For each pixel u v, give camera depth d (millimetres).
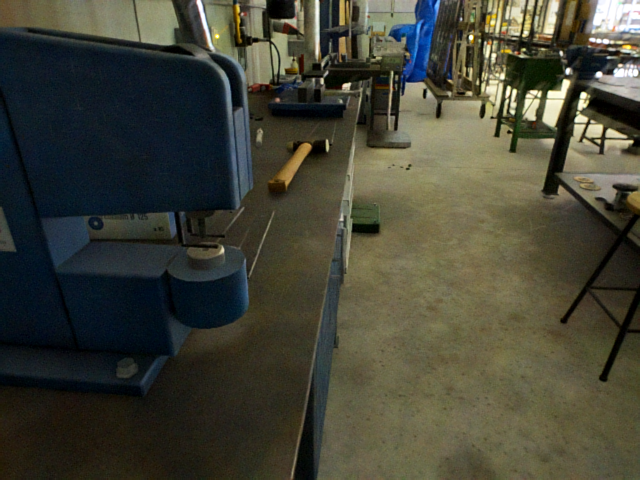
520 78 4376
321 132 1310
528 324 1974
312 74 1601
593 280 1833
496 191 3491
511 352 1809
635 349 1826
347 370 1716
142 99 313
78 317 406
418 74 9120
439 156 4375
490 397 1594
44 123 328
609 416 1518
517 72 4403
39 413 378
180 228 375
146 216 657
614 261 2487
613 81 2777
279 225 722
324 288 554
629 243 2286
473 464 1355
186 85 305
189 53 312
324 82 2572
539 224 2933
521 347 1836
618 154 4444
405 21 11987
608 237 2759
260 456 341
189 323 393
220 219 733
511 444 1418
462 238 2745
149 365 407
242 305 406
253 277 577
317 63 1701
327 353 1363
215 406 385
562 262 2476
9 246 380
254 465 334
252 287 556
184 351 449
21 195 357
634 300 1574
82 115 323
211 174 332
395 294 2188
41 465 334
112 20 1159
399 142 4572
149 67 303
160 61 300
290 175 887
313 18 2434
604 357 1782
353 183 3658
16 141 341
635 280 2307
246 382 411
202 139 321
